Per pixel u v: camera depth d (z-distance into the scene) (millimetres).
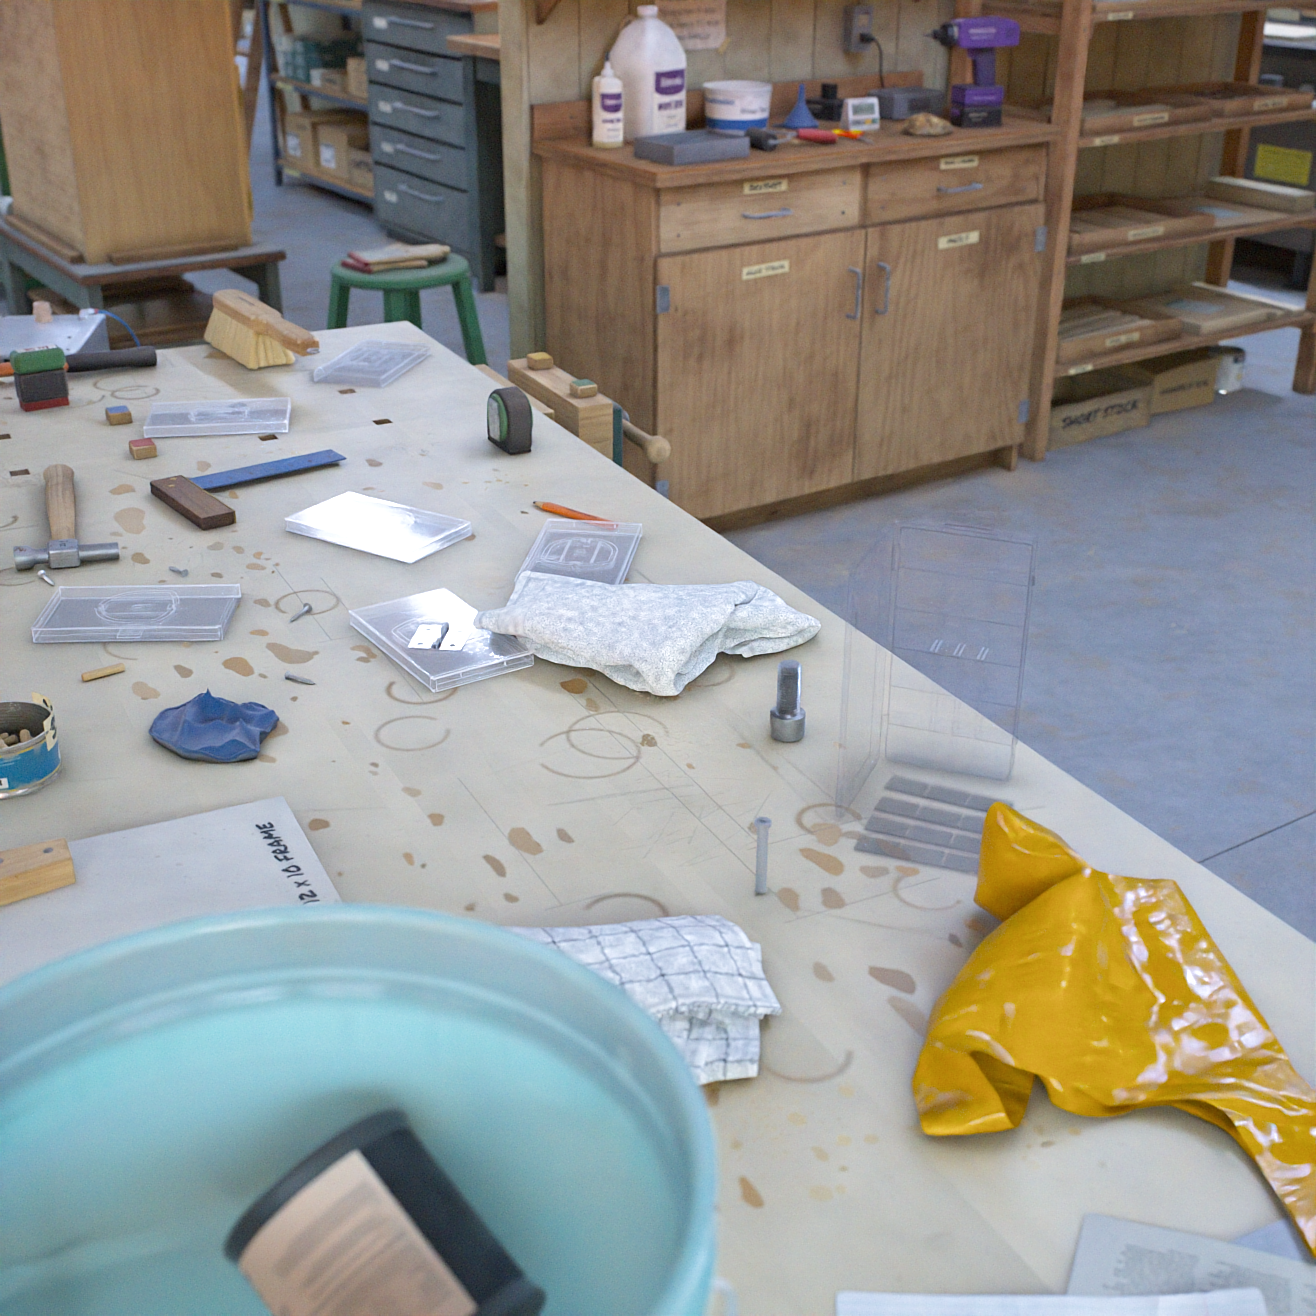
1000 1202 960
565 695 1524
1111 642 3670
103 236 4988
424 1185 688
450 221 6756
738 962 1126
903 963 1163
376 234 7402
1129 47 5016
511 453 2113
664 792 1370
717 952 1125
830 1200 961
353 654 1600
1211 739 3276
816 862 1276
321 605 1701
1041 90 4888
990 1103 996
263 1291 680
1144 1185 972
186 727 1426
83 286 4939
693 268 3810
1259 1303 875
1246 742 3266
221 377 2415
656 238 3750
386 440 2165
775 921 1208
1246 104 4743
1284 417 5094
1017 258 4349
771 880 1255
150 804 1351
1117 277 5340
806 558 4092
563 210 4026
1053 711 3380
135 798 1360
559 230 4063
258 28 8243
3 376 2363
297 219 7687
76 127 4839
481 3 6219
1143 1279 903
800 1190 968
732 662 1586
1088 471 4658
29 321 2802
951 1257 922
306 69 7850
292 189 8337
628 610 1570
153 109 4937
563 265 4085
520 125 4039
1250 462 4727
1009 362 4468
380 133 7087
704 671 1568
